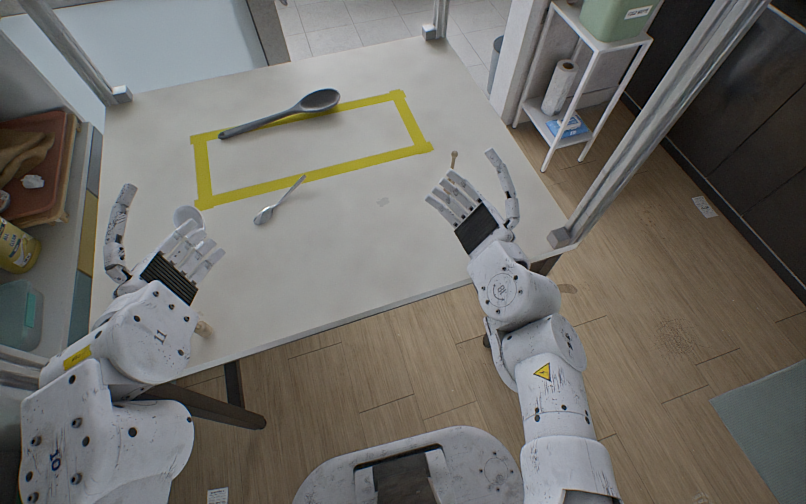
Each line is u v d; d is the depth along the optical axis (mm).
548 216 740
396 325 1394
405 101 903
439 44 1016
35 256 919
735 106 1419
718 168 1542
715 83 1465
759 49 1299
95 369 319
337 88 926
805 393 1277
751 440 1204
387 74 953
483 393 1277
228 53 1243
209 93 915
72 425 296
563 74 1540
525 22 1459
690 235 1591
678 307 1432
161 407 360
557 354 465
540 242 710
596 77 1833
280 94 914
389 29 2324
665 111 441
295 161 808
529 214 742
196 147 827
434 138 843
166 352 371
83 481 281
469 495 818
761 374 1311
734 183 1498
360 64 973
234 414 994
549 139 1646
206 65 1253
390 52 998
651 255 1543
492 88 1847
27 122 1086
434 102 902
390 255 695
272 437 1209
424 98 909
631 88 1841
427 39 1020
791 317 1414
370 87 928
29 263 904
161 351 366
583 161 1794
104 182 778
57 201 959
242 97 909
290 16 2390
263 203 753
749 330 1388
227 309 643
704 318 1411
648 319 1408
